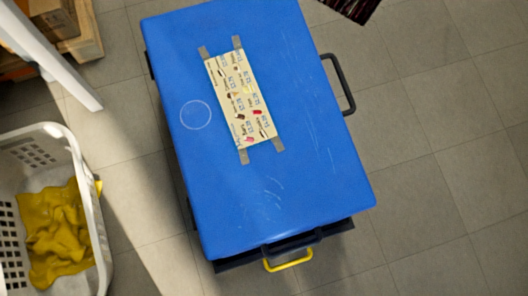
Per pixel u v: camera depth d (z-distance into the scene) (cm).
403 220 143.9
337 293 137.5
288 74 102.5
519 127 153.2
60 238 140.0
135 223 142.7
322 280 138.5
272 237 92.5
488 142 151.6
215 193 94.7
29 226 141.0
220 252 91.4
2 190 137.1
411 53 160.5
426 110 154.5
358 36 162.2
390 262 140.3
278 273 138.9
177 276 138.4
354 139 151.3
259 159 96.8
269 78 102.2
